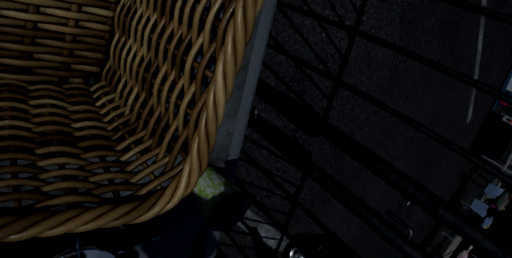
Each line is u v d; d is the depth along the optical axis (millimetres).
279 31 1335
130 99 202
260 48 321
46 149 159
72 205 139
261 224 1983
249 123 998
